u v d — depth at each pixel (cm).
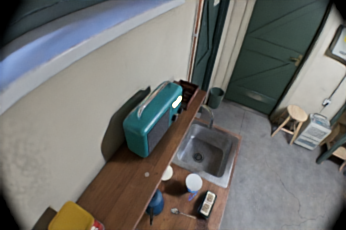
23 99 24.3
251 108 282.0
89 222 33.5
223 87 268.2
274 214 169.7
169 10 58.5
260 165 210.1
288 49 199.8
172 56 76.6
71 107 34.7
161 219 83.4
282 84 232.5
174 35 70.4
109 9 42.9
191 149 129.5
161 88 53.9
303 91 214.6
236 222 163.4
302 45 190.3
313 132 210.2
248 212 170.6
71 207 35.0
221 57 240.3
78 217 33.9
